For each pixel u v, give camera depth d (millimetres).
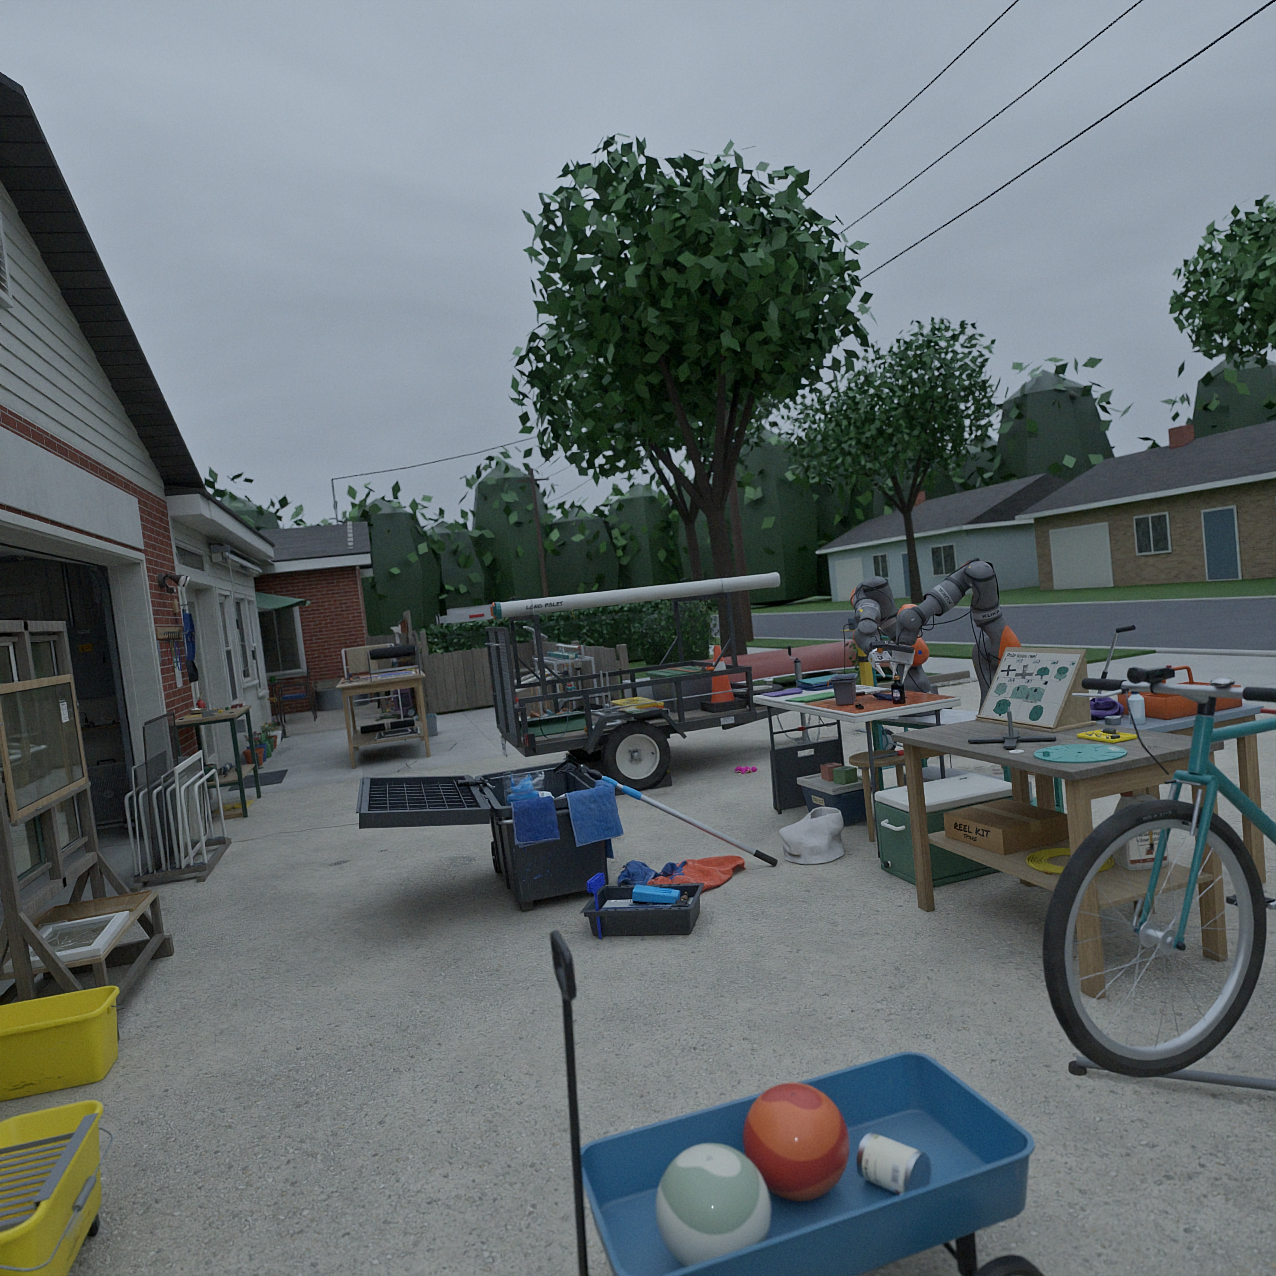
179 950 4150
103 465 6088
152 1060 3049
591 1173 1762
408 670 10549
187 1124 2611
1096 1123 2153
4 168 4706
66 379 5533
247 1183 2293
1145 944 2088
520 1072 2716
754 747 7761
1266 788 4774
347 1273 1929
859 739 7578
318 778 8704
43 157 4696
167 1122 2633
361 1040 3041
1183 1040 2079
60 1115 2157
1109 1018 2632
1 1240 1684
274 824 6765
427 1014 3191
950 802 3901
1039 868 3103
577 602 6586
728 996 3073
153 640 6763
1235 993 2119
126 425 6874
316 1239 2050
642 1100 2489
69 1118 2161
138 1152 2486
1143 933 2085
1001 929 3365
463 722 12036
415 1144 2393
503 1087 2639
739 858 4411
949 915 3559
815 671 11639
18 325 4805
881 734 6729
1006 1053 2512
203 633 9505
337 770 9076
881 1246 1527
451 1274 1895
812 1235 1481
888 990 2980
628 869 4316
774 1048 2691
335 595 16644
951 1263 1770
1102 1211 1859
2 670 13928
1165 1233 1776
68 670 3942
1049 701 3387
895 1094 1967
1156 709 3425
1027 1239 1808
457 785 4578
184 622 7633
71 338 5725
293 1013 3319
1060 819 3392
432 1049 2923
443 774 8151
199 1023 3315
